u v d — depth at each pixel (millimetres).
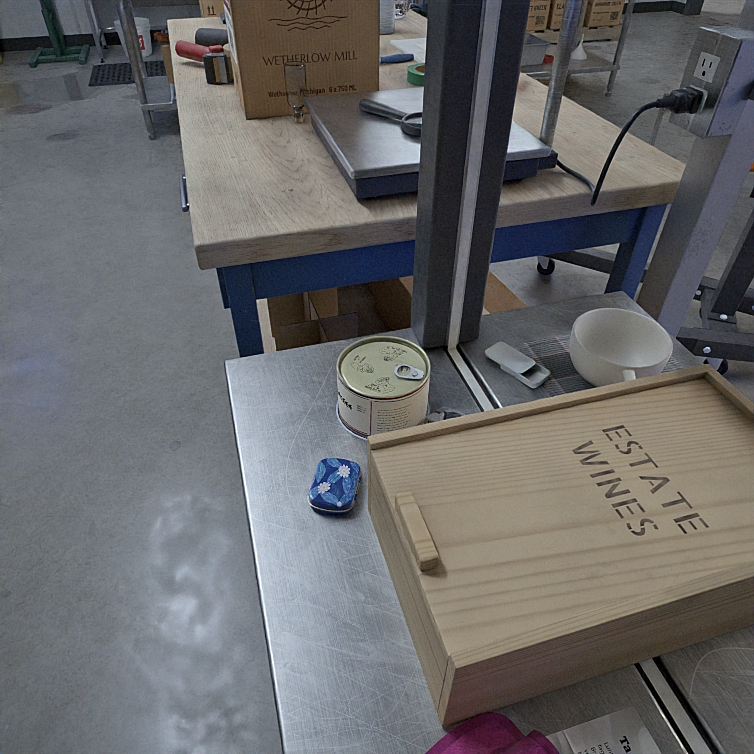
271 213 825
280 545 538
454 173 601
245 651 1211
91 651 1210
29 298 2186
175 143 3389
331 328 1277
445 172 597
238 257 785
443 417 620
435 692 423
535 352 746
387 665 458
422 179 636
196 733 1097
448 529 437
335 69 1110
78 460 1596
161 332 2030
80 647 1217
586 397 535
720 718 430
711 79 733
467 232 650
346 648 467
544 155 868
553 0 5006
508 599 395
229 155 987
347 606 494
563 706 436
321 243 807
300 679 450
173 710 1127
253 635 1236
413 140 886
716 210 859
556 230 957
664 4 6355
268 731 1100
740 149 799
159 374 1864
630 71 4567
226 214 822
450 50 522
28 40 5008
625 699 439
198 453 1615
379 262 900
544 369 706
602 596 397
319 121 953
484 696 405
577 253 2166
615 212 967
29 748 1078
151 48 4924
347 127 929
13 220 2661
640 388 550
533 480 471
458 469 480
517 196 868
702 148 828
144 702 1137
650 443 501
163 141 3413
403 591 469
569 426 516
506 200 857
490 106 566
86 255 2425
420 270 700
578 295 2207
